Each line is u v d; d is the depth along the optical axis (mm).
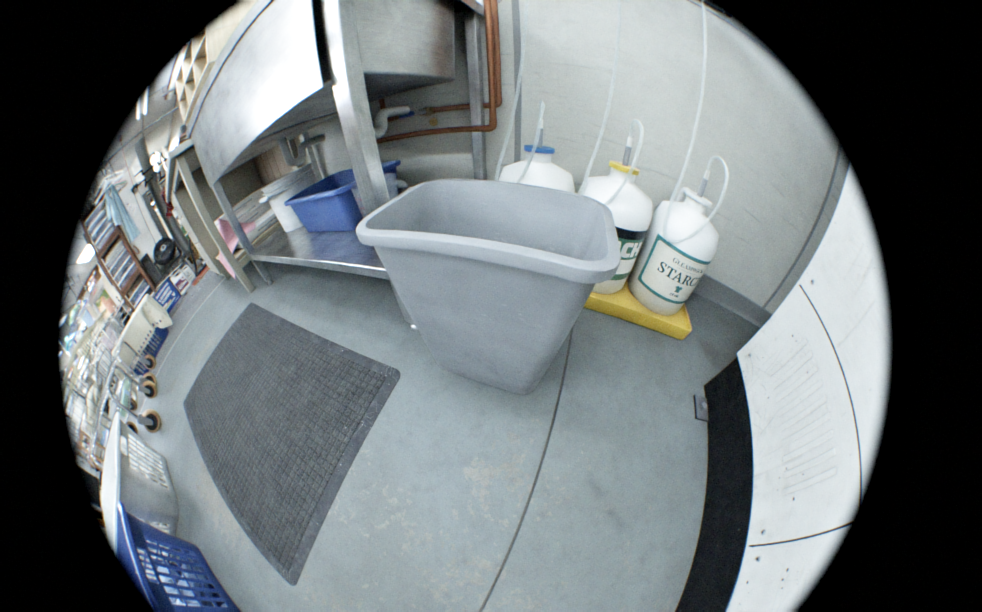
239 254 733
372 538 327
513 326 304
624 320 607
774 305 451
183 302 1049
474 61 344
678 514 294
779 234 281
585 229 317
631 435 420
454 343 408
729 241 459
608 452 407
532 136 549
